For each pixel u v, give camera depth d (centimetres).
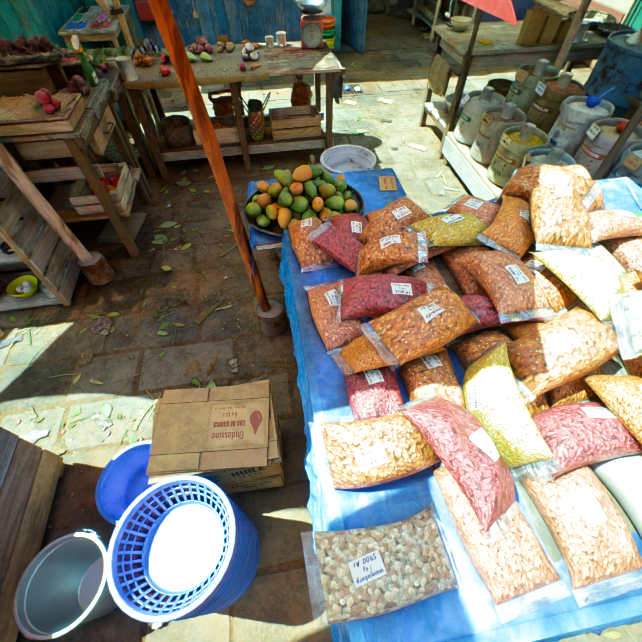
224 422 123.6
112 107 229.3
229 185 131.2
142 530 102.3
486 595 63.4
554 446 69.2
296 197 143.4
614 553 62.3
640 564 62.5
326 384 91.2
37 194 178.0
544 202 96.5
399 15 588.5
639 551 64.9
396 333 82.1
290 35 461.4
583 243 93.2
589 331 74.7
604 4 420.5
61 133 173.4
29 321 206.9
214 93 297.1
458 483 64.6
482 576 63.3
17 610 106.7
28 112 171.0
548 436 71.2
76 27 346.1
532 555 62.8
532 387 76.4
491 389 73.3
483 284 93.4
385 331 83.8
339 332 97.4
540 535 69.0
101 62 243.8
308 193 142.8
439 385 81.6
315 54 269.6
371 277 97.3
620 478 67.0
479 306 91.9
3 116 168.1
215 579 88.5
